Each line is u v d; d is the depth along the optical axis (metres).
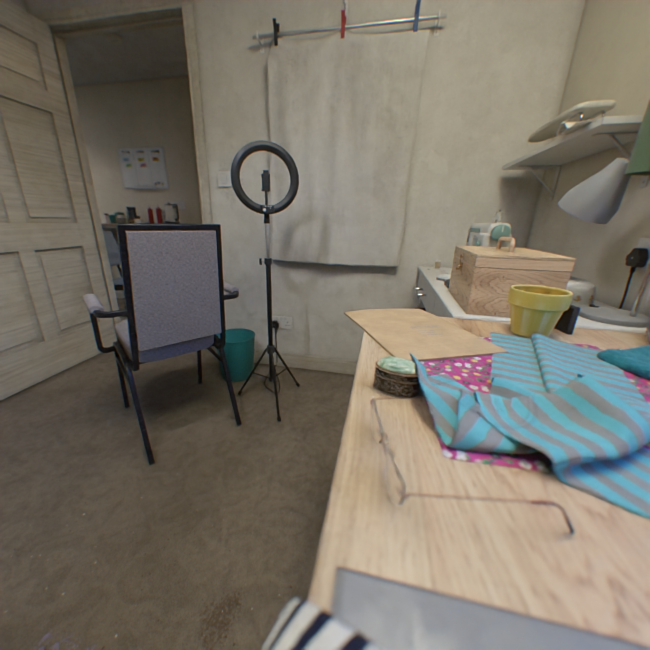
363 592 0.185
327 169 1.593
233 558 0.891
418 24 1.363
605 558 0.207
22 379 1.704
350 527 0.225
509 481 0.268
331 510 0.238
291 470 1.209
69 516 1.007
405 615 0.175
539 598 0.184
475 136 1.446
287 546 0.927
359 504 0.243
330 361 1.982
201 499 1.077
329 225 1.665
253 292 1.965
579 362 0.488
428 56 1.390
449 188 1.537
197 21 1.552
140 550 0.908
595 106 0.936
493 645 0.163
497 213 1.185
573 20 1.250
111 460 1.242
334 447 1.337
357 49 1.390
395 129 1.471
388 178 1.547
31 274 1.708
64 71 1.841
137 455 1.270
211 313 1.251
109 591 0.807
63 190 1.850
